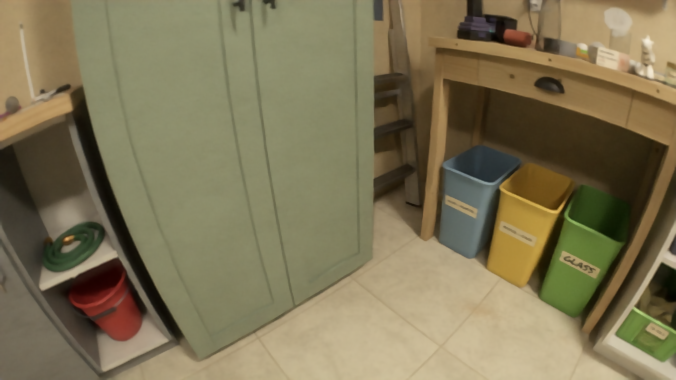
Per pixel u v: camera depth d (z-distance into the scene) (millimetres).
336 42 777
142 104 514
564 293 979
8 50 445
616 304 813
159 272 648
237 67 620
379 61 1461
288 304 1004
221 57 594
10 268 421
